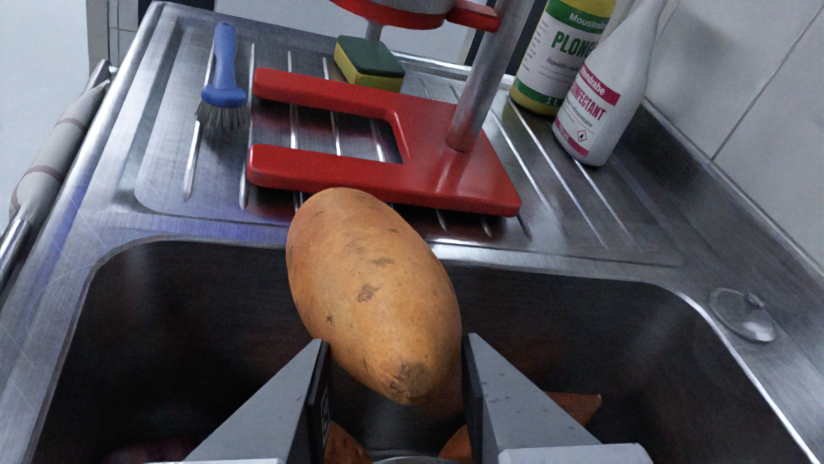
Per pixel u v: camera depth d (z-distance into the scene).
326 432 0.155
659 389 0.559
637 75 0.641
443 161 0.559
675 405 0.538
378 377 0.134
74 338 0.324
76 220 0.384
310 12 1.462
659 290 0.543
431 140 0.586
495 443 0.120
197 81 0.591
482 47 0.529
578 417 0.567
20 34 2.215
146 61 0.580
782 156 0.587
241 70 0.639
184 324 0.453
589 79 0.684
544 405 0.131
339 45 0.715
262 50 0.696
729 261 0.602
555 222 0.581
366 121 0.632
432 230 0.508
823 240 0.537
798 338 0.521
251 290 0.445
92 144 0.449
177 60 0.614
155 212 0.417
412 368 0.130
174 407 0.513
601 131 0.675
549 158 0.691
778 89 0.599
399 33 1.563
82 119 0.585
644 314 0.560
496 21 0.501
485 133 0.640
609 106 0.658
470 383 0.147
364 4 0.434
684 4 0.742
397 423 0.603
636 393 0.586
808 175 0.558
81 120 0.582
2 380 0.285
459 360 0.556
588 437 0.119
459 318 0.166
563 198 0.627
